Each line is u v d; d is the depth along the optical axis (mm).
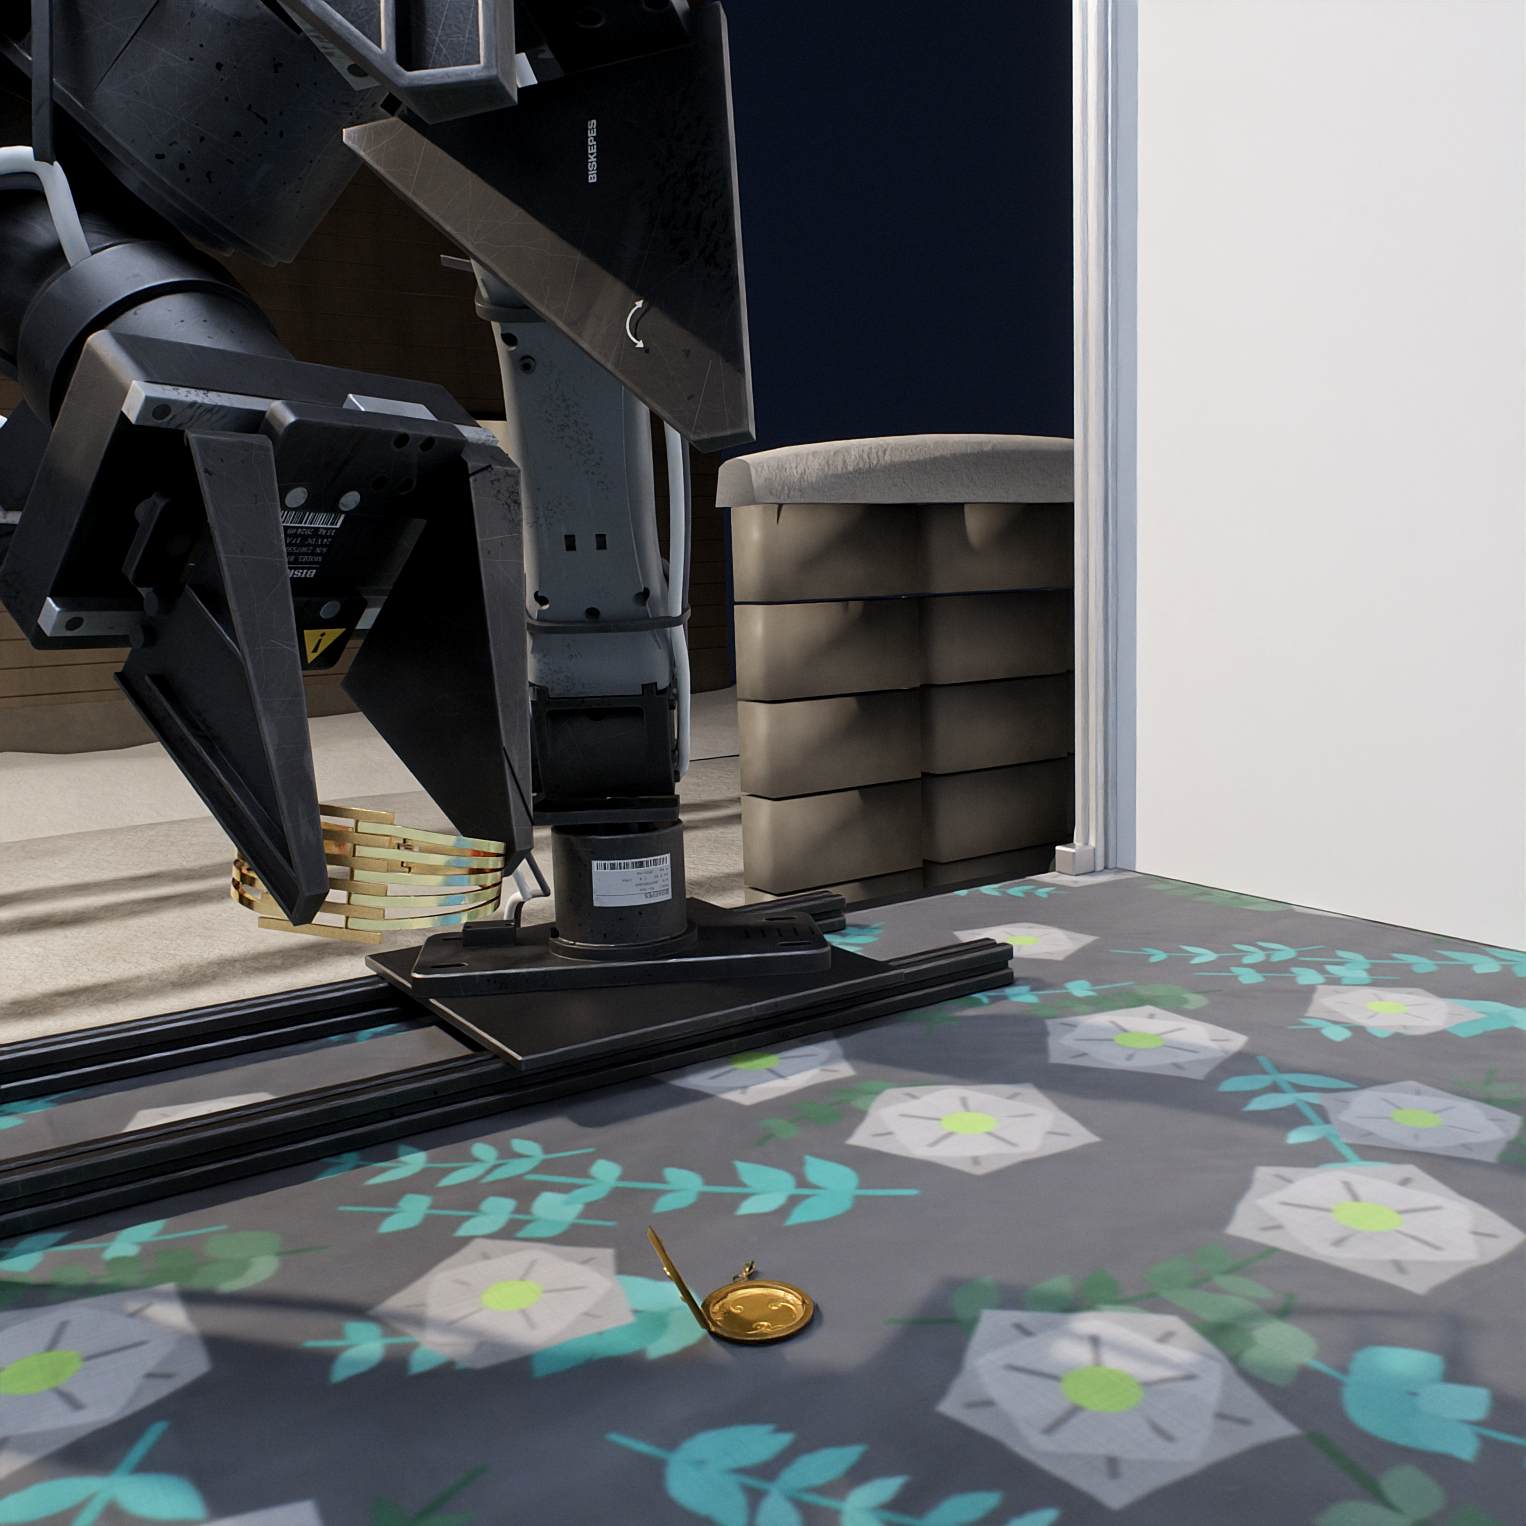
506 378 519
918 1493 319
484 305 493
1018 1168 487
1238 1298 398
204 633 310
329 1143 514
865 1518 311
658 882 636
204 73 331
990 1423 344
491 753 347
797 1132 525
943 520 3077
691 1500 319
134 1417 358
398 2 146
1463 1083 551
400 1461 337
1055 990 686
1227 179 823
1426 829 760
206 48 330
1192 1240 432
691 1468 331
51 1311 412
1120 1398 352
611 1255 435
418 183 259
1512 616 710
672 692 649
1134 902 854
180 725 312
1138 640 914
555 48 247
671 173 246
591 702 588
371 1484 329
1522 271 689
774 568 2842
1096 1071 577
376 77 150
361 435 316
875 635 3001
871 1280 415
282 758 292
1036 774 3307
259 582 291
